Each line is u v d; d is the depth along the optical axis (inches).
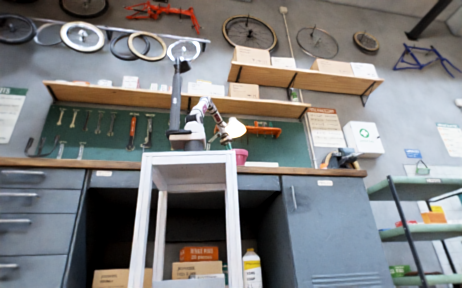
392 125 123.57
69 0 119.42
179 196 67.33
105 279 58.44
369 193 81.17
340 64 118.75
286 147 104.98
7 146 85.07
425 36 164.87
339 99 124.53
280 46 133.51
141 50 114.37
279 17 144.30
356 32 145.50
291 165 101.62
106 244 77.84
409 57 151.21
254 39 132.05
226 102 101.65
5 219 51.85
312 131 112.26
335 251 61.85
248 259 67.15
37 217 53.09
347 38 147.80
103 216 73.79
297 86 119.64
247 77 112.89
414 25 168.26
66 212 54.53
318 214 65.31
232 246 39.44
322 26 148.32
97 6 121.15
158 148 94.00
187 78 112.31
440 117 132.82
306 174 69.52
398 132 122.26
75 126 91.66
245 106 104.51
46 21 103.22
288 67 111.78
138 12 122.79
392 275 73.89
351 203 68.55
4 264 48.56
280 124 109.64
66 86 89.68
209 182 58.57
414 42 159.32
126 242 79.12
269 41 133.60
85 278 60.82
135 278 37.29
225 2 140.97
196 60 118.00
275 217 70.72
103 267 75.05
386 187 75.84
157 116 99.88
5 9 110.01
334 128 115.44
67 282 50.26
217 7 137.76
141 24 121.44
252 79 114.13
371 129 112.39
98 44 103.75
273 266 70.35
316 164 105.24
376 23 160.62
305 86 119.91
